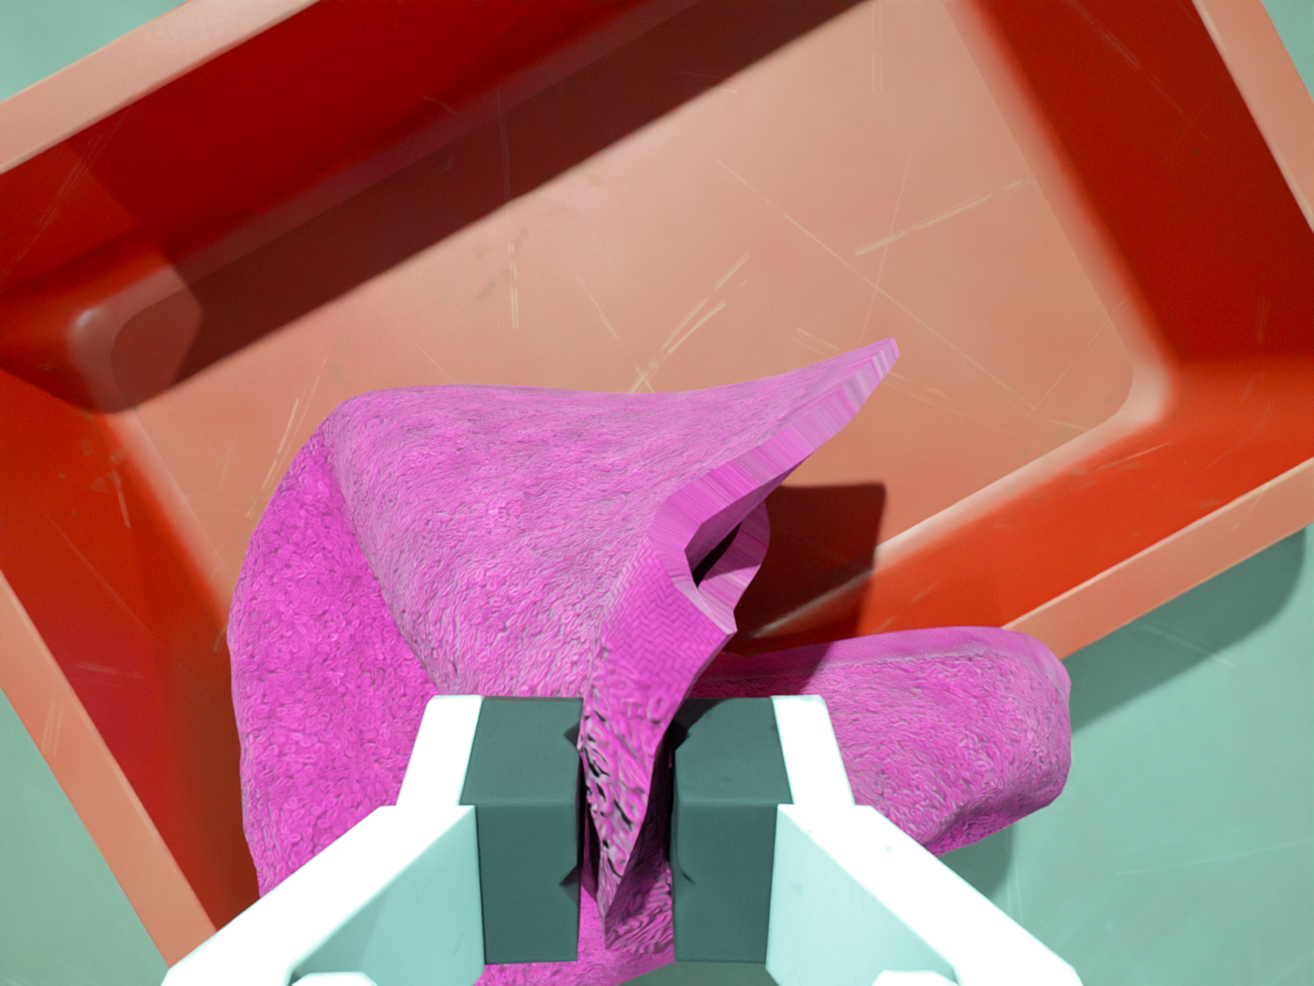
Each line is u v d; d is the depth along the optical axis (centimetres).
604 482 16.0
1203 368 24.7
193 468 25.5
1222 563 20.2
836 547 25.9
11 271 22.4
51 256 22.6
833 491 25.8
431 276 25.4
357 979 6.9
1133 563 20.1
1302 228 20.3
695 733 9.4
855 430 25.8
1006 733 16.4
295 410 25.5
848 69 25.4
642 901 10.0
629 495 15.1
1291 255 20.8
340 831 20.1
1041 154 25.5
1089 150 24.4
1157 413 25.6
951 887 7.7
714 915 9.1
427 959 8.4
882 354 18.4
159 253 24.6
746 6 25.3
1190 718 26.7
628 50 25.3
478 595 14.4
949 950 7.1
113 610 22.1
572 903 9.0
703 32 25.3
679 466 15.4
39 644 19.8
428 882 8.2
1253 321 22.6
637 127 25.4
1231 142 20.7
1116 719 26.6
